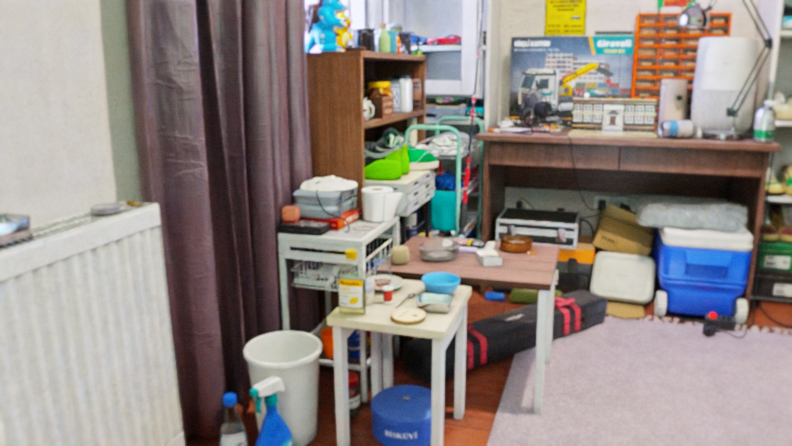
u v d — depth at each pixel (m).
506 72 3.108
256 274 1.844
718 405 1.814
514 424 1.736
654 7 2.831
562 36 2.864
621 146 2.447
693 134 2.401
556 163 2.541
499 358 2.130
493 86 2.976
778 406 1.798
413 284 1.739
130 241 1.228
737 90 2.440
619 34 2.799
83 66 1.243
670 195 2.951
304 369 1.580
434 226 2.522
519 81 2.971
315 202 1.856
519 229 2.748
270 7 1.719
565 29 2.971
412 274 1.793
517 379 1.993
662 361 2.103
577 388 1.931
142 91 1.323
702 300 2.420
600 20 2.917
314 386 1.632
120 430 1.228
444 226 2.500
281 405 1.582
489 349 2.086
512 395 1.894
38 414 1.026
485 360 2.083
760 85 2.595
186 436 1.636
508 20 3.047
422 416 1.634
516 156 2.585
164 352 1.352
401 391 1.763
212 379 1.605
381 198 1.943
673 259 2.418
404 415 1.639
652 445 1.624
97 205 1.215
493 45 2.901
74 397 1.105
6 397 0.966
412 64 2.750
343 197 1.870
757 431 1.674
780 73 2.717
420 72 2.748
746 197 2.526
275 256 1.830
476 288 2.855
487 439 1.677
